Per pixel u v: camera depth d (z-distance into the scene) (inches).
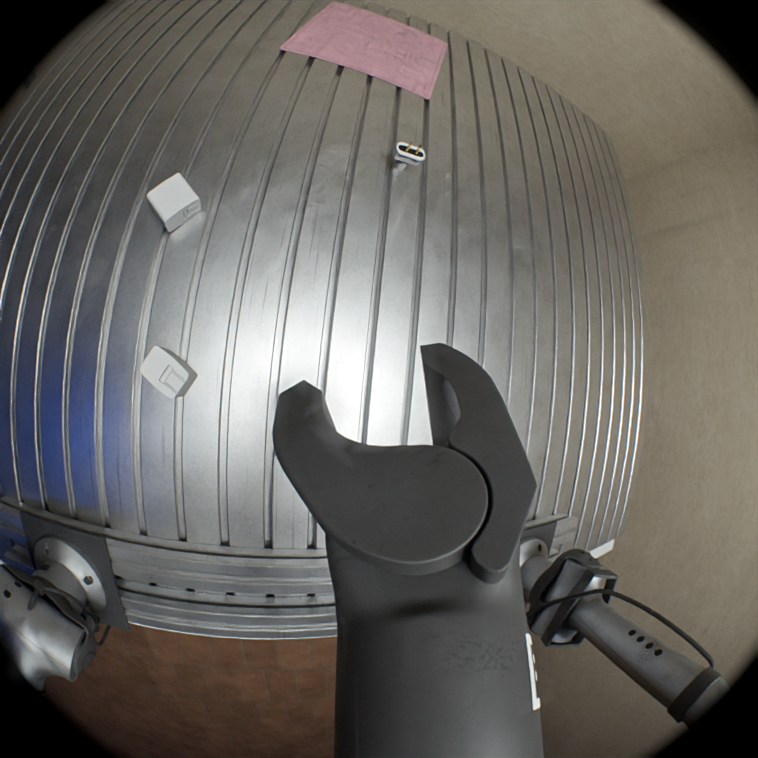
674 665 4.03
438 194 15.89
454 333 16.08
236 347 12.50
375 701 2.13
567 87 26.75
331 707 40.64
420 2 18.14
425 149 16.00
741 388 24.85
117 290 10.45
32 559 6.62
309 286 13.56
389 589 3.20
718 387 28.75
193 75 10.60
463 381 5.19
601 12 11.82
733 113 12.90
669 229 35.41
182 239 11.49
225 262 12.24
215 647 34.47
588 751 22.05
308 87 13.15
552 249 19.23
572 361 19.65
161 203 9.97
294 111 12.98
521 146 18.87
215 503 12.05
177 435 11.96
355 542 3.32
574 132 21.95
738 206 21.44
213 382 12.16
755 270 21.19
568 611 10.33
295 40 12.55
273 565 11.39
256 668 36.50
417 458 4.12
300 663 39.27
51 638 3.59
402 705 2.01
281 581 11.61
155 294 11.16
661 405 38.49
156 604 9.35
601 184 22.72
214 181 11.83
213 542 11.91
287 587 11.51
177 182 10.20
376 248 14.65
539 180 19.06
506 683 2.11
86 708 18.71
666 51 11.91
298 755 36.73
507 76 19.14
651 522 36.23
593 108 28.76
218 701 32.90
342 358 14.09
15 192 6.95
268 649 37.60
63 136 7.87
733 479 24.10
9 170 6.28
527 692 2.08
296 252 13.36
